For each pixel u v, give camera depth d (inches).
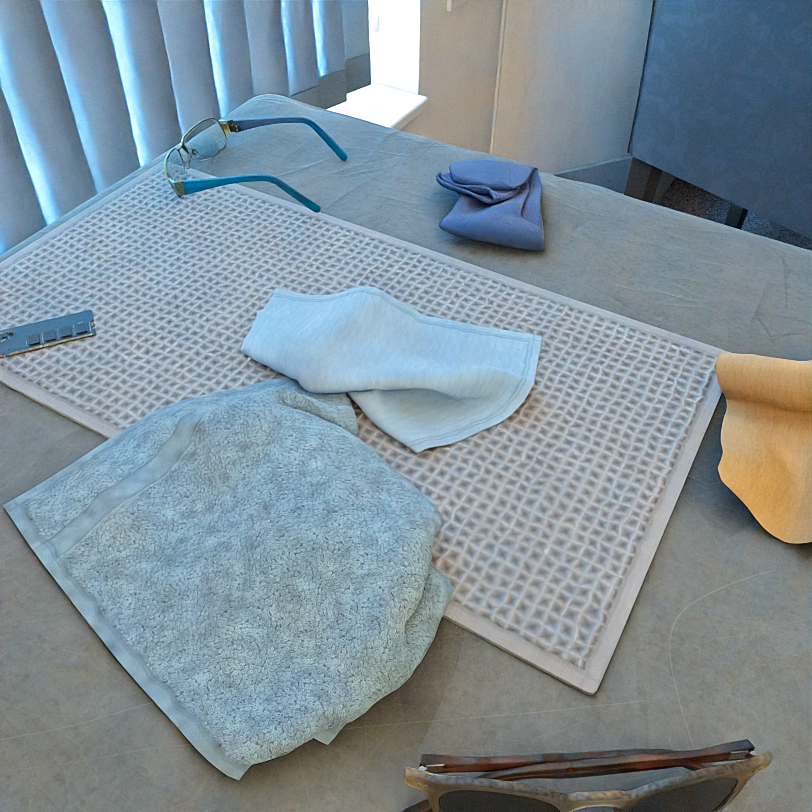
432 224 27.60
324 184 29.40
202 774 14.69
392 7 50.10
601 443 20.44
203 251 26.19
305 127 32.50
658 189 72.57
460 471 19.76
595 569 17.80
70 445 20.40
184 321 23.70
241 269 25.51
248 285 24.93
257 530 16.76
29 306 24.15
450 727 15.41
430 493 19.27
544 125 69.03
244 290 24.75
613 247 26.72
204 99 39.11
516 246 26.09
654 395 21.67
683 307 24.53
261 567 16.32
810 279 25.61
